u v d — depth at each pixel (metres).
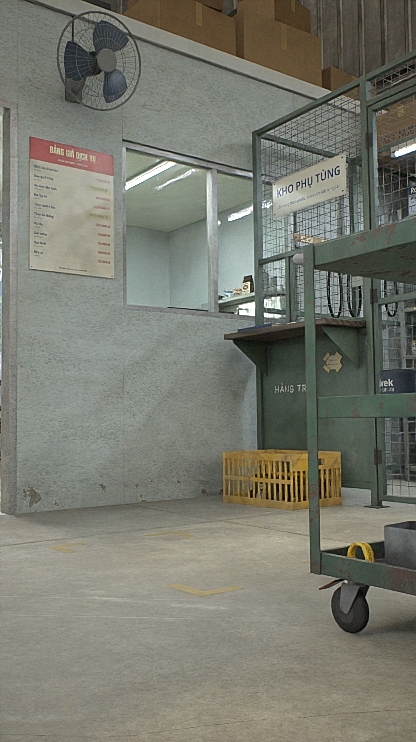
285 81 4.749
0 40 3.633
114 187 3.971
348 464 3.765
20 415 3.577
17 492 3.544
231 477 3.860
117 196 3.979
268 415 4.283
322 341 3.942
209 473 4.234
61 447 3.695
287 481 3.539
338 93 3.880
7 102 3.630
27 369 3.612
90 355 3.823
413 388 1.538
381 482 3.570
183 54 4.299
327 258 1.526
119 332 3.935
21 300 3.616
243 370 4.432
